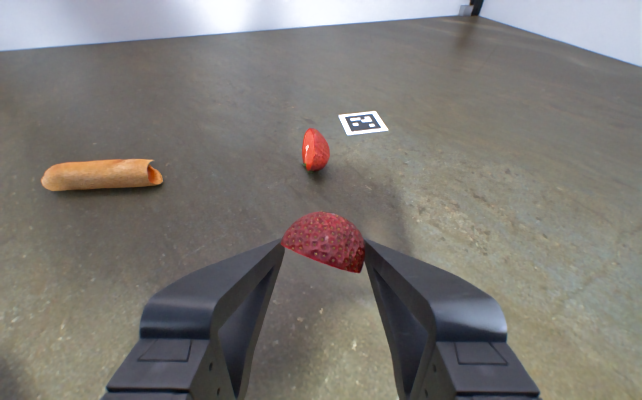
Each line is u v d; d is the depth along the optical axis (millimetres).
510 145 319
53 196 275
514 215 240
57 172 263
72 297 195
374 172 289
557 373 153
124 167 264
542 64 511
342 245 114
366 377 155
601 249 212
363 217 243
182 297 71
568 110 378
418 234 228
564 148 312
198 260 215
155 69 550
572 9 580
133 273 208
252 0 713
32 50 679
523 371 61
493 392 57
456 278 85
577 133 334
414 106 399
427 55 568
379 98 422
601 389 148
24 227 245
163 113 405
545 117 365
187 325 67
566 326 172
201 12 709
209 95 448
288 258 214
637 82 440
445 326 67
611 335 167
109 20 683
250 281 94
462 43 624
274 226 238
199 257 217
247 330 101
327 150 274
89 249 226
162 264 213
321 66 536
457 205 251
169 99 441
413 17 823
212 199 266
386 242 223
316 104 413
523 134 336
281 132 355
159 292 73
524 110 381
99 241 231
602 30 535
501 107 390
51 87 493
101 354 167
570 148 312
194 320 67
